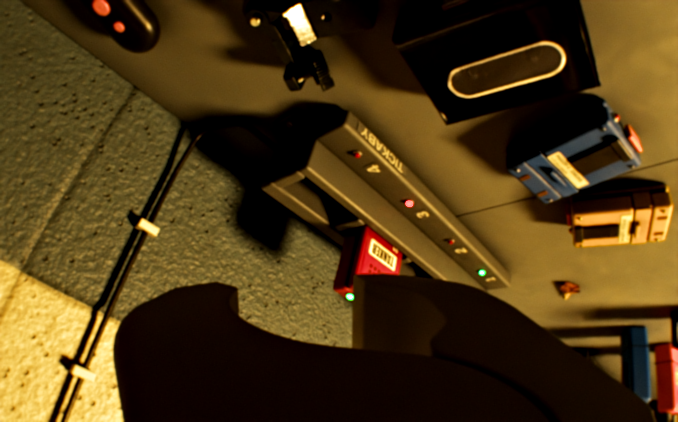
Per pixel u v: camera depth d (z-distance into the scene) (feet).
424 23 0.787
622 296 1.701
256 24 0.875
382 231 1.317
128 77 1.237
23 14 1.030
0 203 0.922
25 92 1.014
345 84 1.087
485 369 0.189
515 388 0.174
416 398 0.165
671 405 1.841
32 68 1.037
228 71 1.135
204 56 1.102
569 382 0.168
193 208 1.355
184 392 0.166
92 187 1.119
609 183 1.135
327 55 1.017
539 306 1.980
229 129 1.362
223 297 0.307
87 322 1.031
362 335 0.400
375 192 1.319
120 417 1.026
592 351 2.401
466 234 1.482
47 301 0.965
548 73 0.786
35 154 1.013
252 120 1.297
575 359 0.188
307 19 0.896
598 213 1.132
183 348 0.207
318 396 0.168
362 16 0.862
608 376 0.169
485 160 1.203
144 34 0.954
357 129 1.140
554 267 1.625
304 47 1.010
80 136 1.120
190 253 1.312
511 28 0.725
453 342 0.217
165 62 1.150
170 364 0.189
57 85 1.088
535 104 0.979
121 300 1.114
